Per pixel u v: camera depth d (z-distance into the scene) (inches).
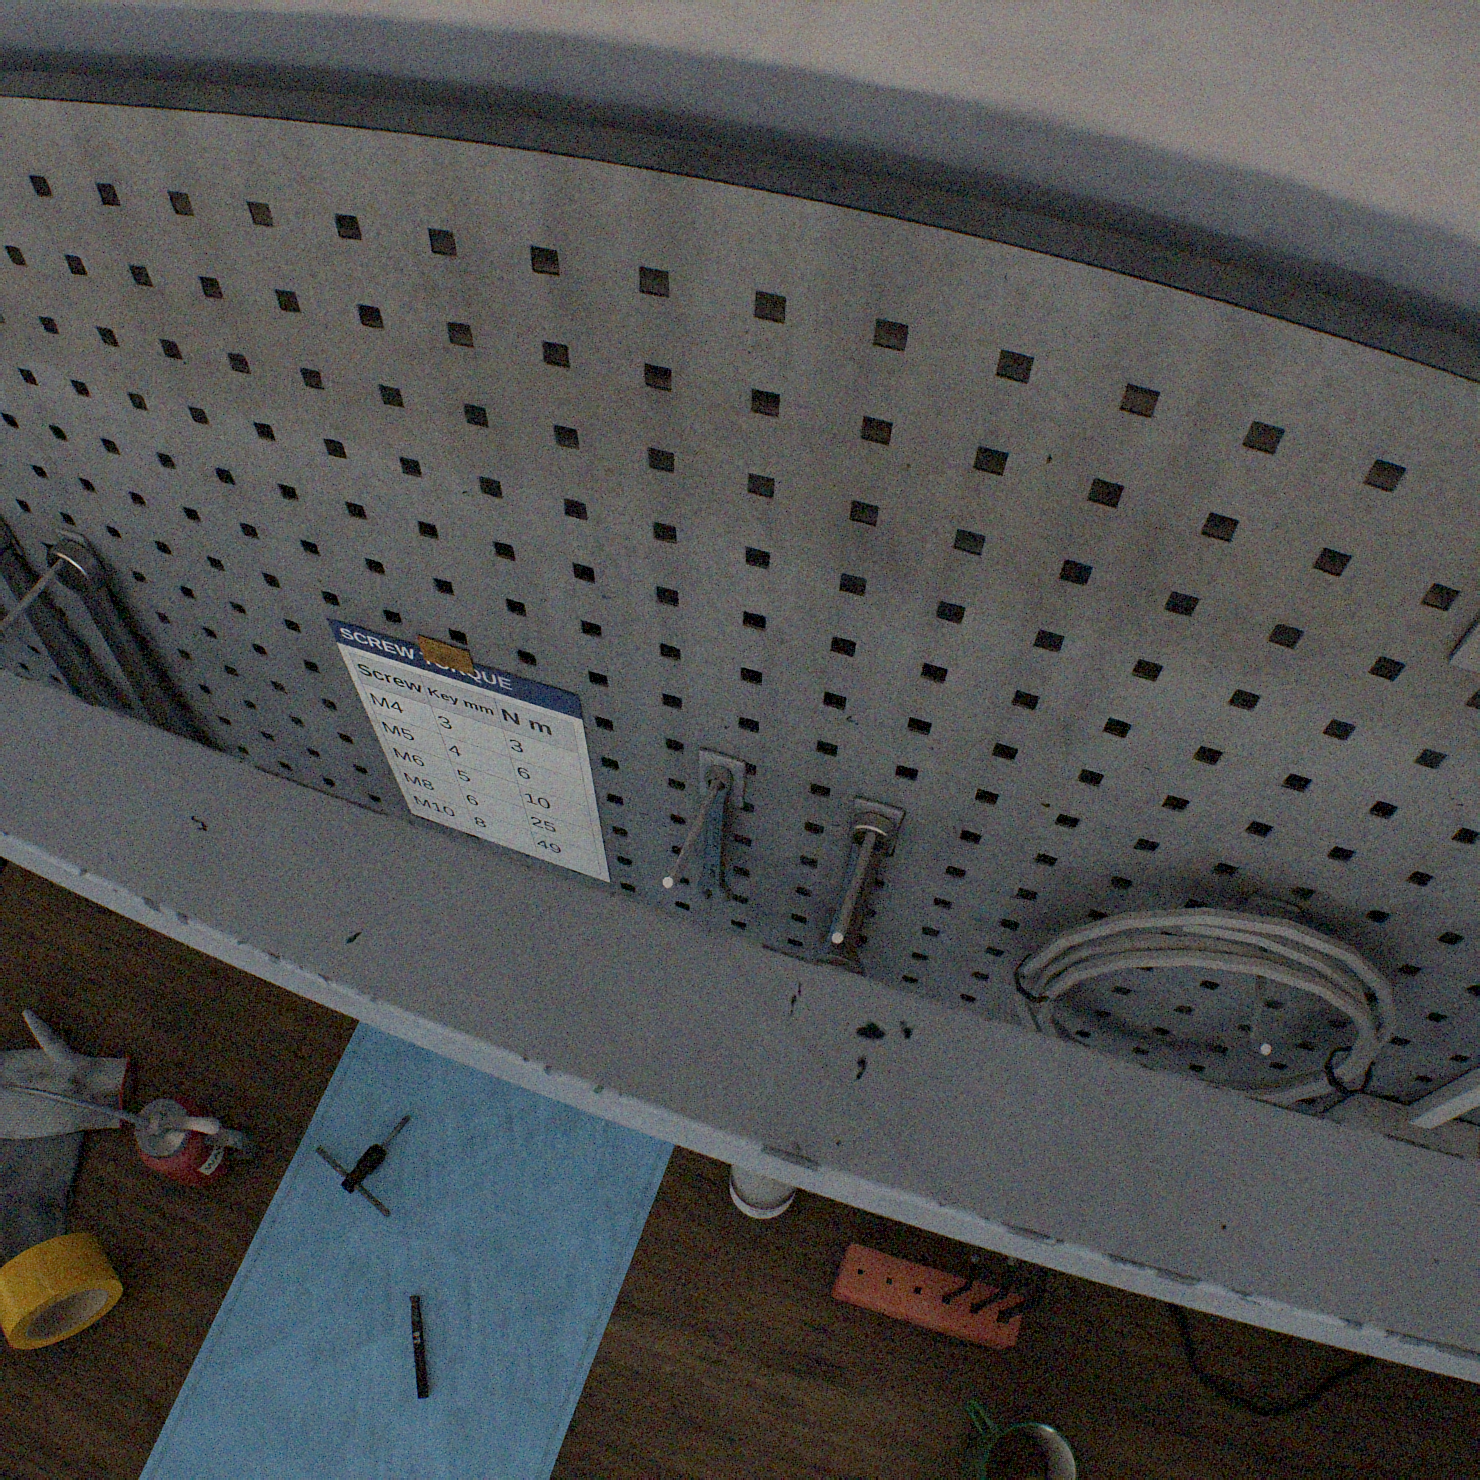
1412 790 15.69
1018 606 15.71
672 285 13.28
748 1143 7.96
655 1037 8.37
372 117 12.87
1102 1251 7.50
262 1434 34.17
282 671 25.64
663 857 26.43
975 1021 8.45
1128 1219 7.61
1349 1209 7.59
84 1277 33.56
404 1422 34.69
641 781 23.76
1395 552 12.54
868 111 12.38
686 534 16.95
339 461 18.37
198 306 16.31
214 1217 38.25
